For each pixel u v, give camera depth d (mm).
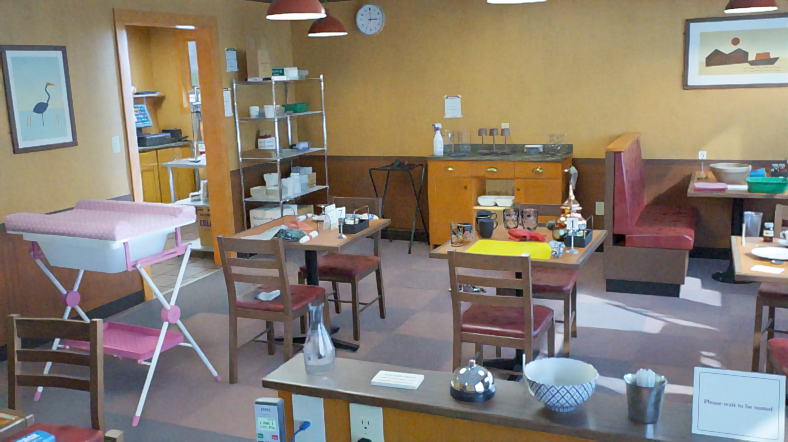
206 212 6965
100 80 5207
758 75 5866
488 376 1341
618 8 6191
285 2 4087
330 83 7399
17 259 4648
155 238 3816
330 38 7302
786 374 2912
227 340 4795
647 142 6308
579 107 6476
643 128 6298
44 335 2709
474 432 1361
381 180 7384
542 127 6640
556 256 3571
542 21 6458
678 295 5296
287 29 7409
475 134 6902
